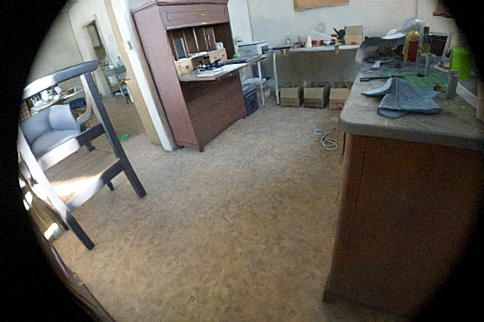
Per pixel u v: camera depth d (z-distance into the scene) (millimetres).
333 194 1379
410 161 386
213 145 2236
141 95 2122
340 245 610
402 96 417
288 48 2542
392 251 522
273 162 1800
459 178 348
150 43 1681
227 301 894
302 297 866
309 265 992
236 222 1296
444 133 319
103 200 1663
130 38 1666
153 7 1470
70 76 1034
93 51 5099
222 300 900
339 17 2568
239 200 1460
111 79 4614
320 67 3031
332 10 2563
